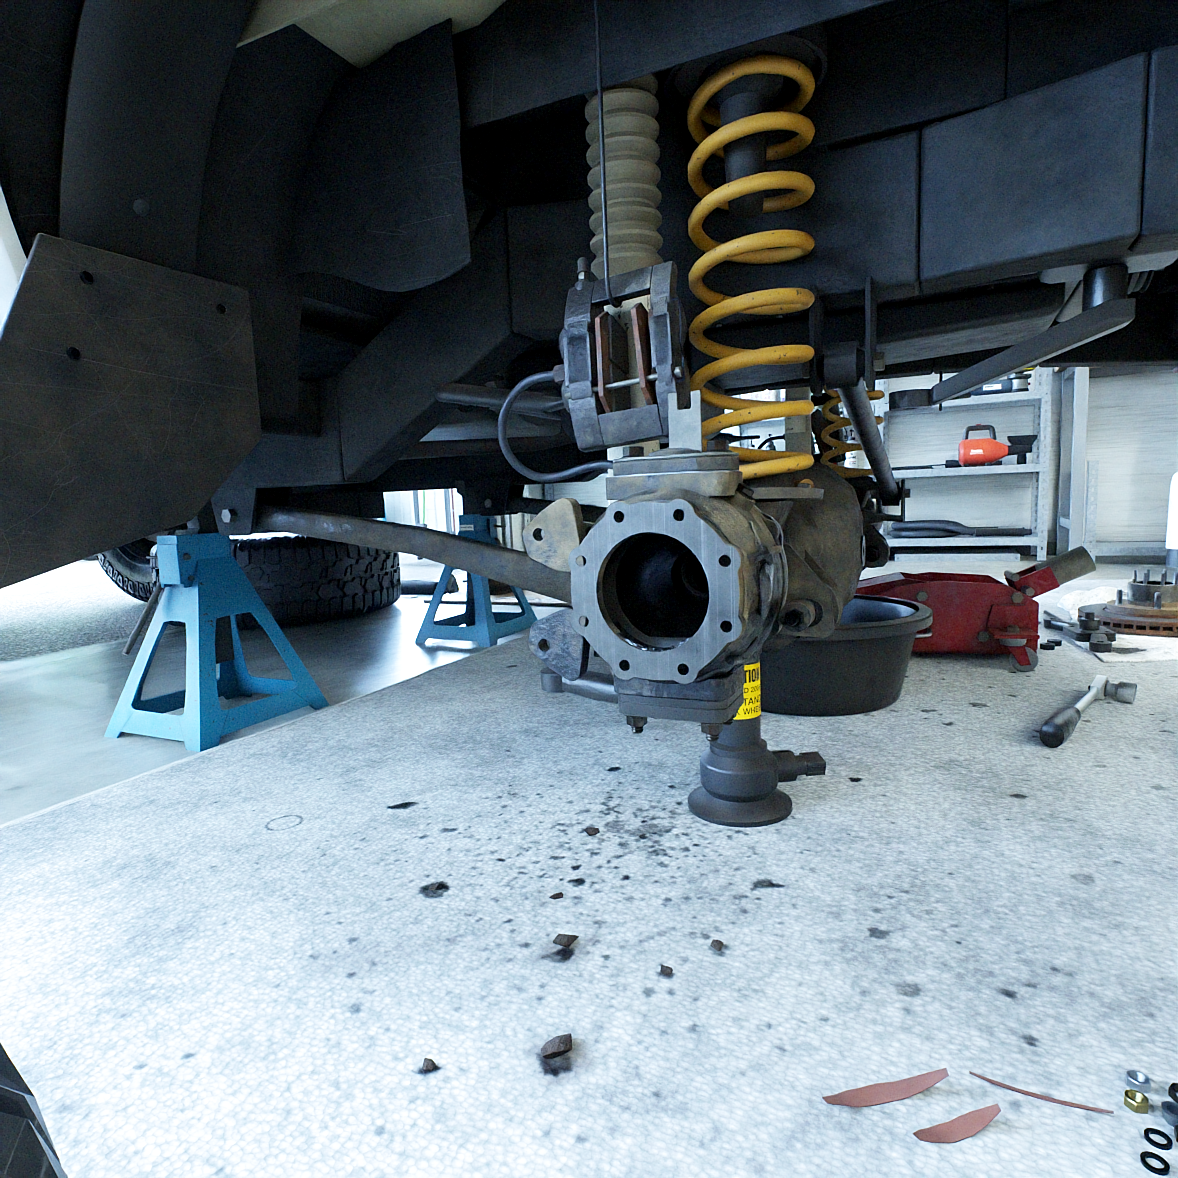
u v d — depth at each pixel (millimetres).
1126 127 682
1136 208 685
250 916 697
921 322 1071
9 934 684
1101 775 939
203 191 825
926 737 1106
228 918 696
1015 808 856
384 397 1088
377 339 1080
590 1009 551
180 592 1295
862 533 1065
